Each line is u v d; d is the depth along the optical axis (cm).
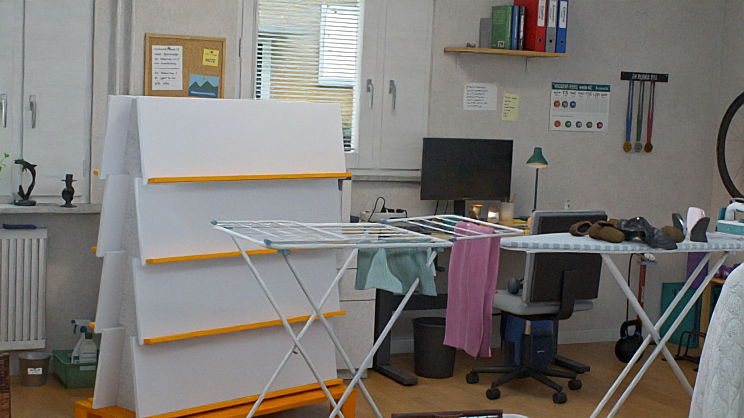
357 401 558.9
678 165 734.9
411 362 644.7
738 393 321.1
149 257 453.4
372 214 636.1
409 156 659.0
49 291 582.6
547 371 594.4
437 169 641.9
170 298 465.4
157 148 453.5
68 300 586.9
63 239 582.9
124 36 585.1
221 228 404.2
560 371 596.9
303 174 501.2
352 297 591.0
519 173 687.7
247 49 613.8
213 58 603.6
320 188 521.1
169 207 461.9
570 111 696.9
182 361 473.7
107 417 470.5
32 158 574.4
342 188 590.9
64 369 556.8
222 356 488.4
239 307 490.0
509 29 652.7
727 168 735.7
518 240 432.4
